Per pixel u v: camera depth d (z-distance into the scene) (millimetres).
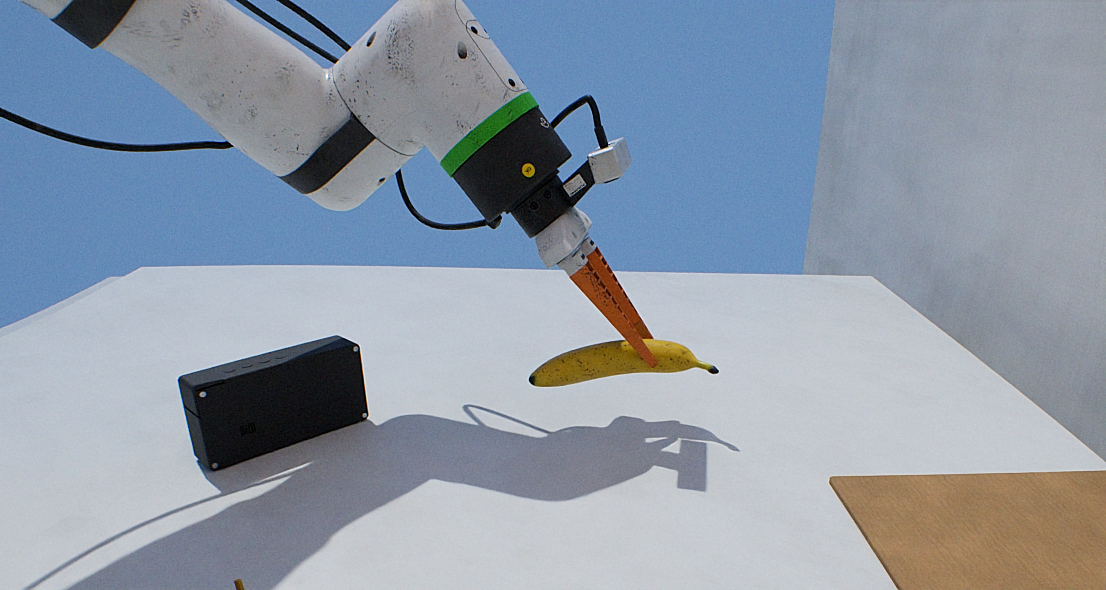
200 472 664
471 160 657
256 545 571
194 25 564
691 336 1045
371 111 645
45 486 629
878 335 1077
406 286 1209
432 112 641
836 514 643
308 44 733
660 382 891
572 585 543
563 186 696
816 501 661
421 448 721
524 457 713
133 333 980
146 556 550
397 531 596
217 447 660
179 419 756
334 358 721
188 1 558
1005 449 766
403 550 574
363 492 646
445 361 925
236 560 553
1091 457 757
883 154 1607
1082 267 968
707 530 613
